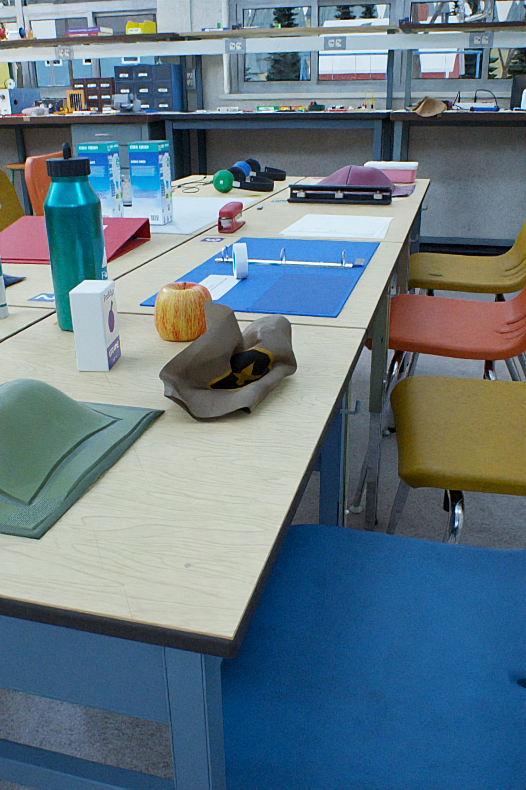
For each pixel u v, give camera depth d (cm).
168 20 418.2
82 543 49.7
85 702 52.3
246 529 51.1
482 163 403.8
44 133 464.3
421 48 368.0
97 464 59.5
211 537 50.2
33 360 84.4
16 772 53.9
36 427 59.6
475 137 399.7
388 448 214.9
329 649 75.7
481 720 67.8
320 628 78.6
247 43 388.7
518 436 123.6
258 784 59.0
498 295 218.0
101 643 49.5
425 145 408.1
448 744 64.9
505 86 397.5
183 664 44.2
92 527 51.6
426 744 64.8
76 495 55.2
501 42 357.3
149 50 403.4
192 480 57.7
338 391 74.4
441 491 191.3
